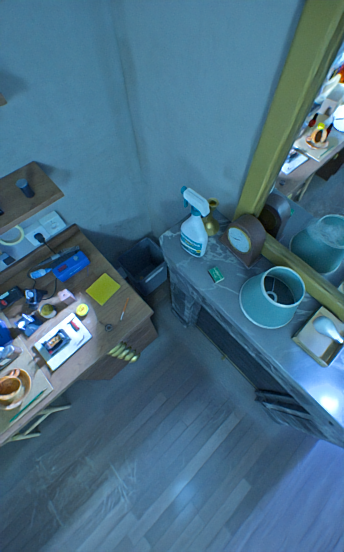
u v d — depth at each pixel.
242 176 0.758
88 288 1.113
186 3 0.547
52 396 0.943
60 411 1.607
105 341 1.028
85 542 1.355
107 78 0.849
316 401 0.706
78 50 0.736
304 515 1.414
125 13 0.693
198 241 0.788
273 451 1.535
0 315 1.062
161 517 1.402
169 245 0.905
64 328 1.039
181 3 0.555
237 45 0.523
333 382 0.726
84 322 1.059
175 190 1.136
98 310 1.081
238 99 0.602
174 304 1.636
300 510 1.422
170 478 1.474
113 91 0.894
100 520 1.393
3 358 0.930
